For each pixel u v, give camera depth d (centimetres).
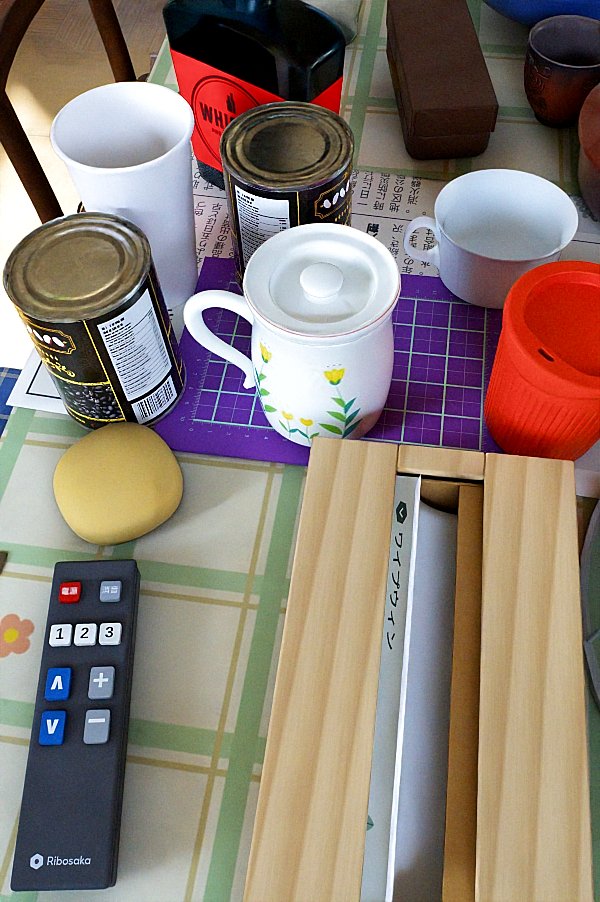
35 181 101.0
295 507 53.5
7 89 201.9
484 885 35.8
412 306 61.9
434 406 57.0
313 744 39.1
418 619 44.4
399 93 72.5
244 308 49.2
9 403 58.5
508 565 43.7
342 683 40.6
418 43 71.5
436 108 66.7
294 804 37.7
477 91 67.7
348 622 42.3
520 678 40.5
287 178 52.8
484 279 58.9
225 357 53.1
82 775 42.8
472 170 70.4
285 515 53.2
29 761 43.2
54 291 48.6
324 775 38.4
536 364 45.2
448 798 38.6
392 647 42.5
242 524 53.0
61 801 42.1
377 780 39.1
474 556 45.1
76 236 50.9
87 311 47.4
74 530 51.4
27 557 52.1
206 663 48.2
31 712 46.9
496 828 37.0
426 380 58.2
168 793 44.4
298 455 55.2
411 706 41.9
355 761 38.7
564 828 36.9
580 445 50.8
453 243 57.8
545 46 71.7
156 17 216.9
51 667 45.9
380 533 44.9
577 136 72.4
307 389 49.0
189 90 63.4
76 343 48.8
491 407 52.6
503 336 47.2
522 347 45.7
